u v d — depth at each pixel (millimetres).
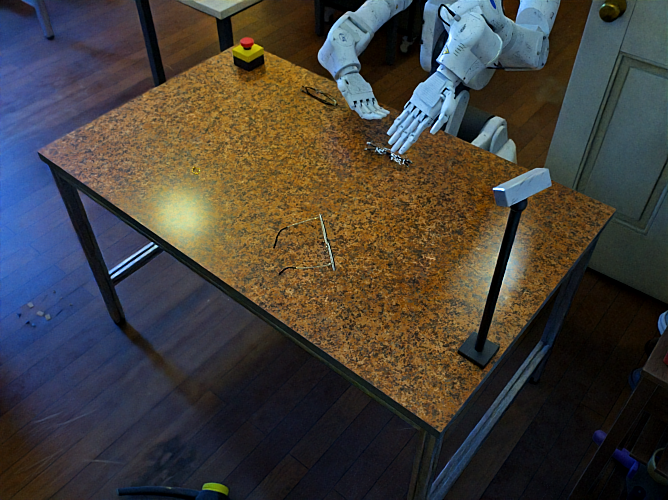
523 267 1419
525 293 1367
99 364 2122
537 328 2223
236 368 2111
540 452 1908
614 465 1880
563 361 2130
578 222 1518
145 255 2163
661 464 1503
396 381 1218
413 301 1352
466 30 1250
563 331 2214
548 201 1569
